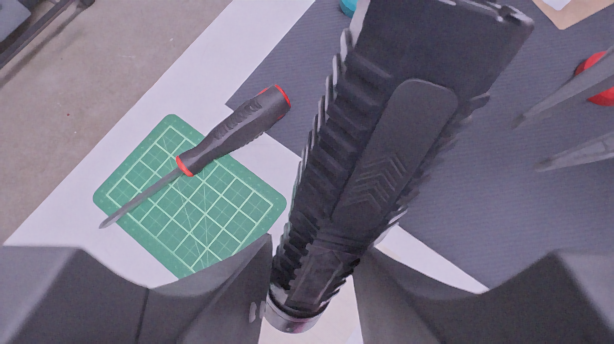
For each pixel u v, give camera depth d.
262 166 0.349
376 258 0.098
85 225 0.340
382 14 0.059
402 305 0.069
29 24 1.538
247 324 0.097
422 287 0.071
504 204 0.325
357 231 0.093
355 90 0.068
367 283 0.104
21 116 1.408
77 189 0.351
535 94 0.355
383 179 0.078
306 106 0.363
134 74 1.438
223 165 0.348
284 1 0.405
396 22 0.058
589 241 0.312
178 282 0.074
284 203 0.334
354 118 0.072
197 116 0.368
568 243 0.313
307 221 0.096
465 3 0.053
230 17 0.402
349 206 0.085
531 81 0.359
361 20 0.064
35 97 1.430
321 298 0.125
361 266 0.114
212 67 0.384
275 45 0.388
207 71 0.383
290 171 0.346
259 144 0.356
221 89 0.376
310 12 0.396
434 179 0.335
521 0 0.388
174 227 0.332
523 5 0.386
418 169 0.076
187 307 0.055
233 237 0.327
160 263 0.326
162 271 0.324
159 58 1.454
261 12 0.402
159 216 0.336
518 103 0.353
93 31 1.510
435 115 0.066
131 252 0.331
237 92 0.372
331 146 0.078
